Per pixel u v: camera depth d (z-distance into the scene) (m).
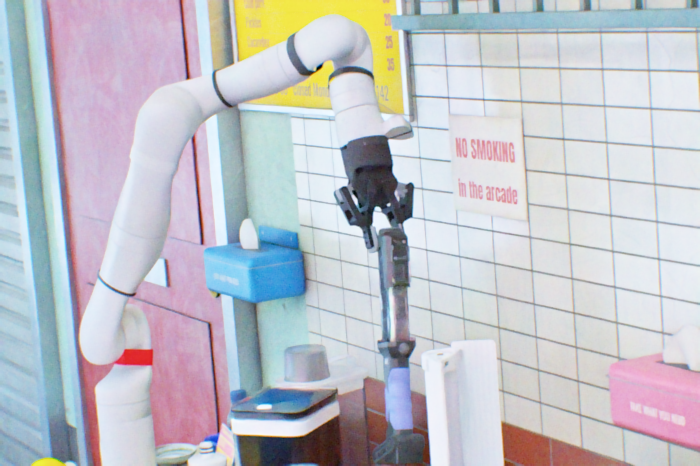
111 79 3.917
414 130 2.883
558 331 2.600
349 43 2.719
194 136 3.576
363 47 2.761
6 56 4.508
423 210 2.893
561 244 2.564
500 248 2.707
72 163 4.230
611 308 2.478
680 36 2.270
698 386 2.156
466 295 2.812
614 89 2.405
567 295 2.568
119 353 3.018
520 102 2.606
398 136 2.723
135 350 3.036
